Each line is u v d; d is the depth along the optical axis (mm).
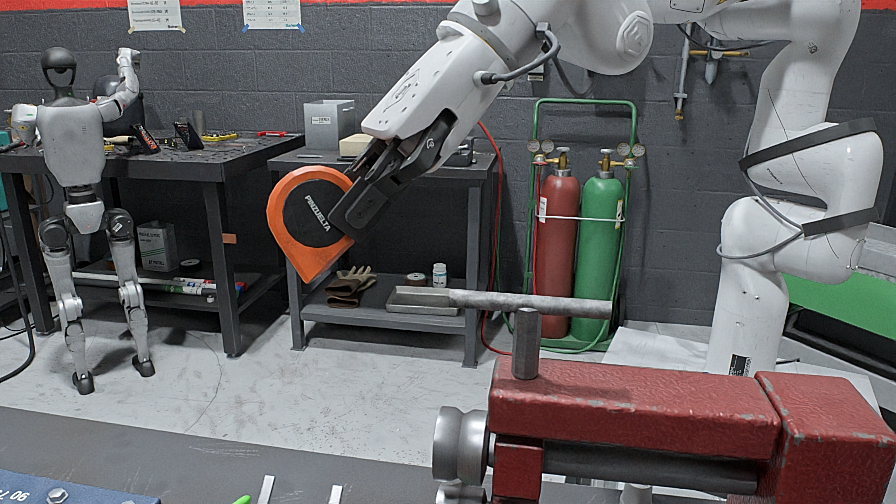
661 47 2626
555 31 465
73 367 2526
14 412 721
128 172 2320
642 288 2992
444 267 2923
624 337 1093
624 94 2716
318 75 2934
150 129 3185
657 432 283
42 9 3074
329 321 2645
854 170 680
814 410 278
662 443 284
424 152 407
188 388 2390
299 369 2551
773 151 746
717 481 300
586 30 480
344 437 2106
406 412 2259
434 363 2617
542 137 2842
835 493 268
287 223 434
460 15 447
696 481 301
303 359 2634
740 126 2671
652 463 306
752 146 781
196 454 656
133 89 2310
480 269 2993
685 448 283
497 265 2802
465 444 312
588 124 2786
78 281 2802
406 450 2042
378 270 3214
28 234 2627
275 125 3055
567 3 451
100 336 2806
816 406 281
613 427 286
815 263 727
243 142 2727
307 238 440
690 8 581
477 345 2782
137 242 3428
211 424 2163
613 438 288
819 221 712
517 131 2854
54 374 2466
